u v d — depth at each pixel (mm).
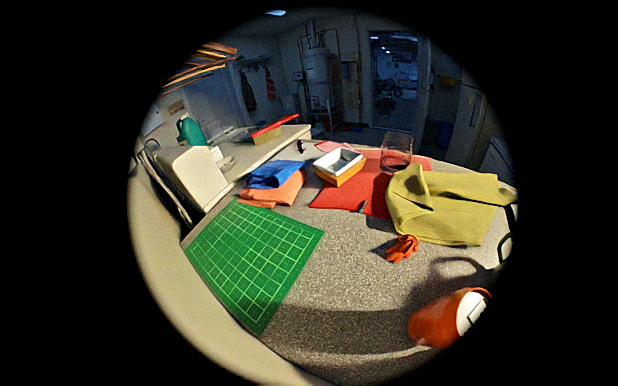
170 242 260
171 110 1297
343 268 241
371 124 2964
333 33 1864
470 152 1000
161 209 440
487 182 306
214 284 231
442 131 2005
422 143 2340
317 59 2014
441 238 239
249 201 386
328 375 123
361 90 2534
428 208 286
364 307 191
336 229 300
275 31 1930
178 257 233
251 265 259
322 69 2156
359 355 141
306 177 437
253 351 123
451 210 268
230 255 278
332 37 1937
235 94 2161
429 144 2302
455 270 194
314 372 128
